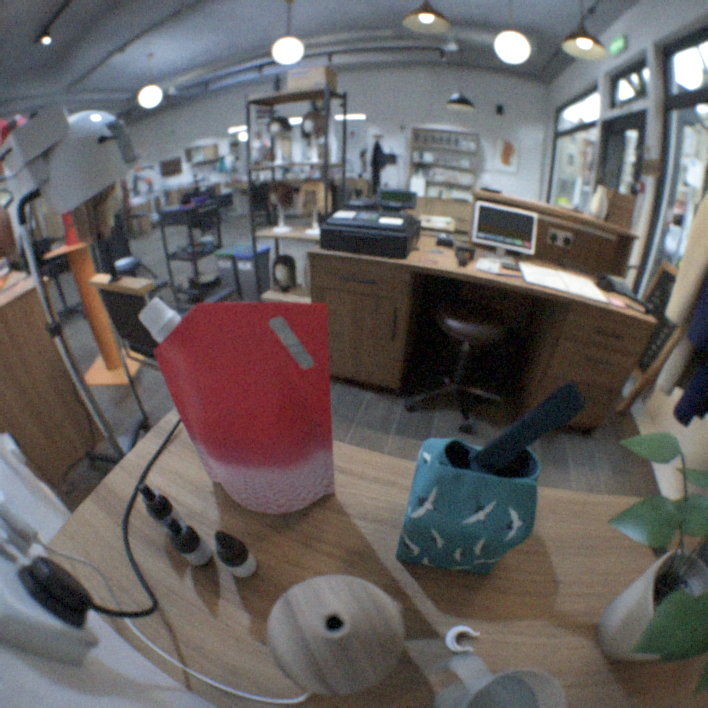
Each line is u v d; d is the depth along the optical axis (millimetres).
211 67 2894
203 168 6581
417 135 4753
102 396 1621
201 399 284
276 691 172
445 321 1383
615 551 262
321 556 313
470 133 4384
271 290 2604
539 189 4601
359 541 331
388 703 164
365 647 132
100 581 233
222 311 248
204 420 294
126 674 111
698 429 846
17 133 382
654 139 1203
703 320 530
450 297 1939
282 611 160
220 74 4189
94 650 112
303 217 6237
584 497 347
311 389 289
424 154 5057
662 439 165
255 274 2479
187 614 231
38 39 945
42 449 959
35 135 438
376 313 1502
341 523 352
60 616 80
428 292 1976
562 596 234
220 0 1682
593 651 160
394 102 4681
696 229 563
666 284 1300
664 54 733
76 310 2473
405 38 2224
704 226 520
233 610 246
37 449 931
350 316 1561
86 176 628
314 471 344
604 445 1328
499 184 4858
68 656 70
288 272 2430
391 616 160
